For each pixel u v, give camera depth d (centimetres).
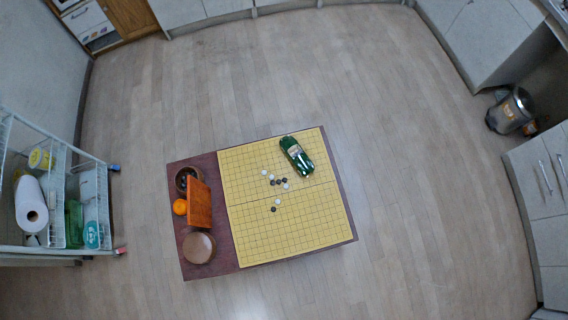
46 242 63.3
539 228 88.4
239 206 86.0
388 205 111.7
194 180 73.4
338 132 123.7
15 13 63.7
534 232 92.1
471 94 133.6
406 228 107.9
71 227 84.3
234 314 96.1
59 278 95.9
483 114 128.9
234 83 133.6
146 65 140.4
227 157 91.9
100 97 133.6
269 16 152.2
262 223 84.1
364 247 105.6
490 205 110.1
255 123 125.4
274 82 133.5
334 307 97.1
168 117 127.2
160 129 124.9
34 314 85.6
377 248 105.3
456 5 113.1
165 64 139.9
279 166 90.7
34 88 84.6
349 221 85.8
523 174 98.7
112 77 138.6
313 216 84.9
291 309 97.1
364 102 129.6
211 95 131.2
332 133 123.5
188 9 126.6
